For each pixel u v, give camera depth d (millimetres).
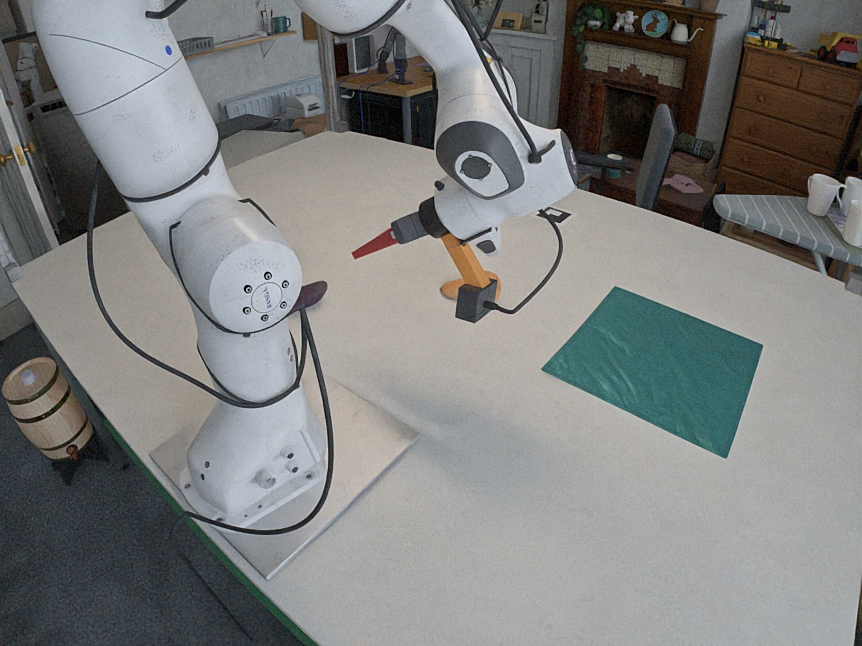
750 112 2901
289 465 665
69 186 3053
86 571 1409
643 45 3234
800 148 2782
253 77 2968
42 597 1321
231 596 1381
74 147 2919
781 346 889
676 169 3258
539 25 3781
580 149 4127
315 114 2855
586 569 587
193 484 673
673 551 595
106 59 329
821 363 846
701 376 836
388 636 534
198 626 1302
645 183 1803
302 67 3206
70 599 1328
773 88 2712
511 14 3931
